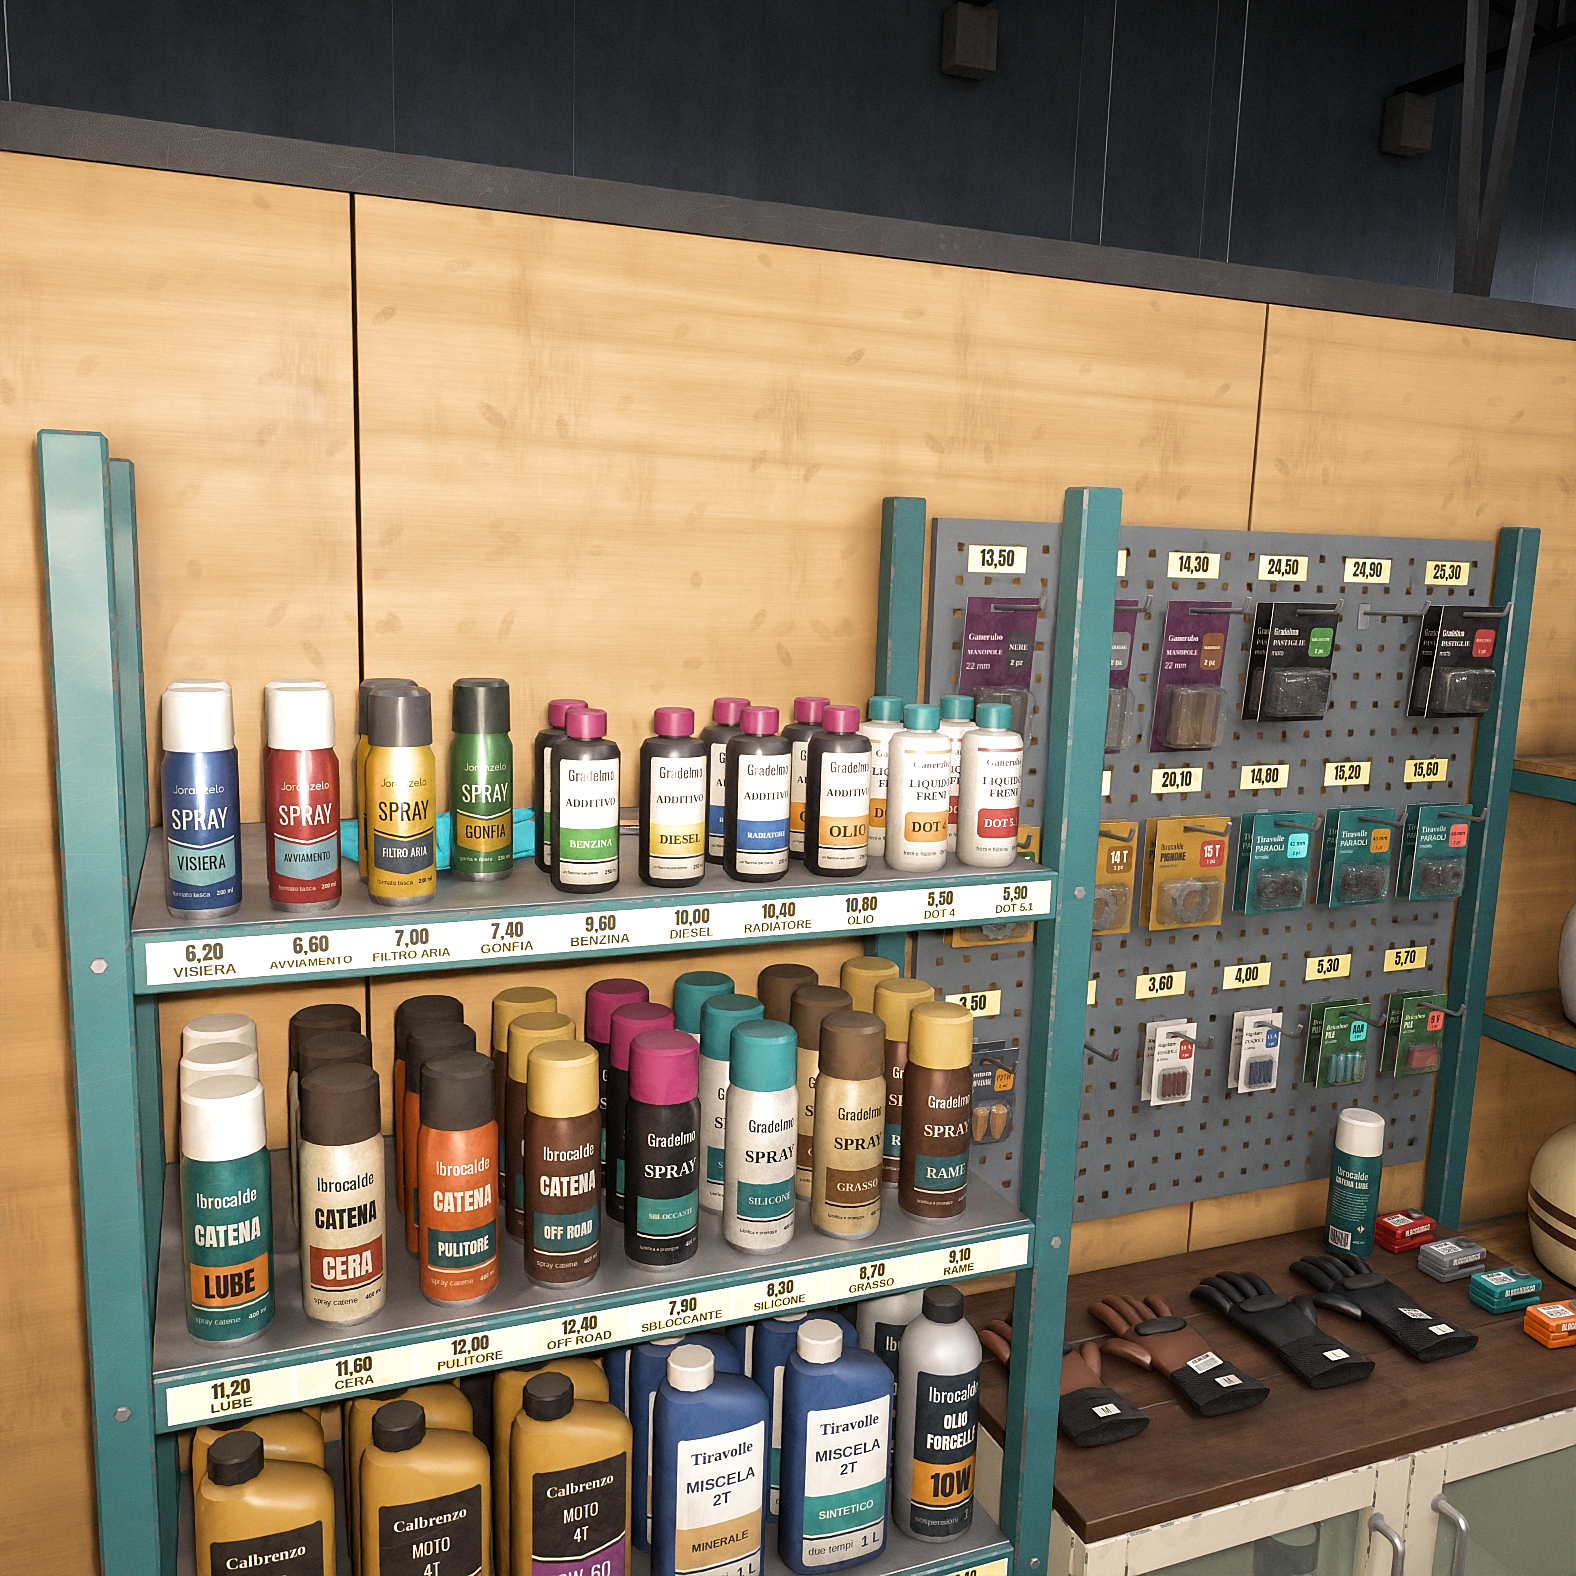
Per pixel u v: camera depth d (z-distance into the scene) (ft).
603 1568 4.036
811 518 5.082
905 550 5.083
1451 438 6.155
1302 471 5.879
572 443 4.713
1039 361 5.326
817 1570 4.328
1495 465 6.277
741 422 4.923
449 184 4.423
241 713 4.460
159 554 4.295
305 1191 3.585
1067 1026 4.229
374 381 4.445
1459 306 6.037
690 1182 3.947
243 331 4.280
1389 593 6.100
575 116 29.130
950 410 5.220
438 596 4.630
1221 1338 5.637
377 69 27.578
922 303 5.106
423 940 3.443
